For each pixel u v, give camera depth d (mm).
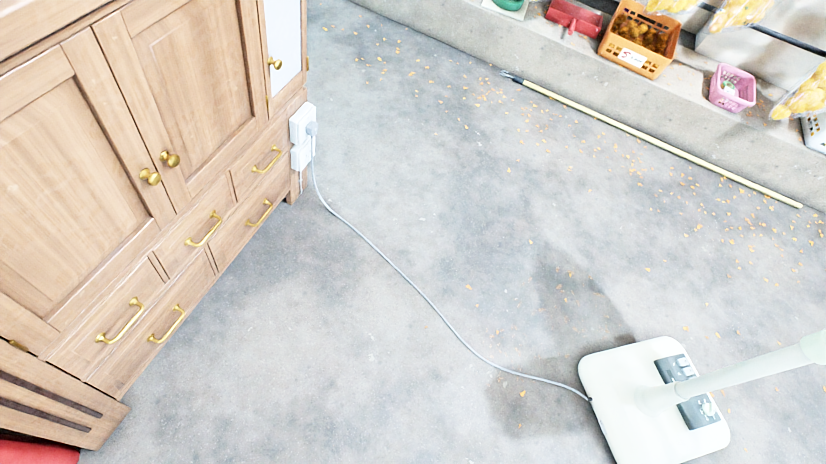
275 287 1353
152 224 848
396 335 1344
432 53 2130
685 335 1538
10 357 674
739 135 1930
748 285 1716
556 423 1290
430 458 1177
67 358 793
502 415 1274
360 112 1825
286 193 1425
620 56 1907
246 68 917
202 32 742
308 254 1435
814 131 1853
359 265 1448
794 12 1884
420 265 1491
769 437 1392
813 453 1390
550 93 2099
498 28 2022
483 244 1586
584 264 1622
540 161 1870
